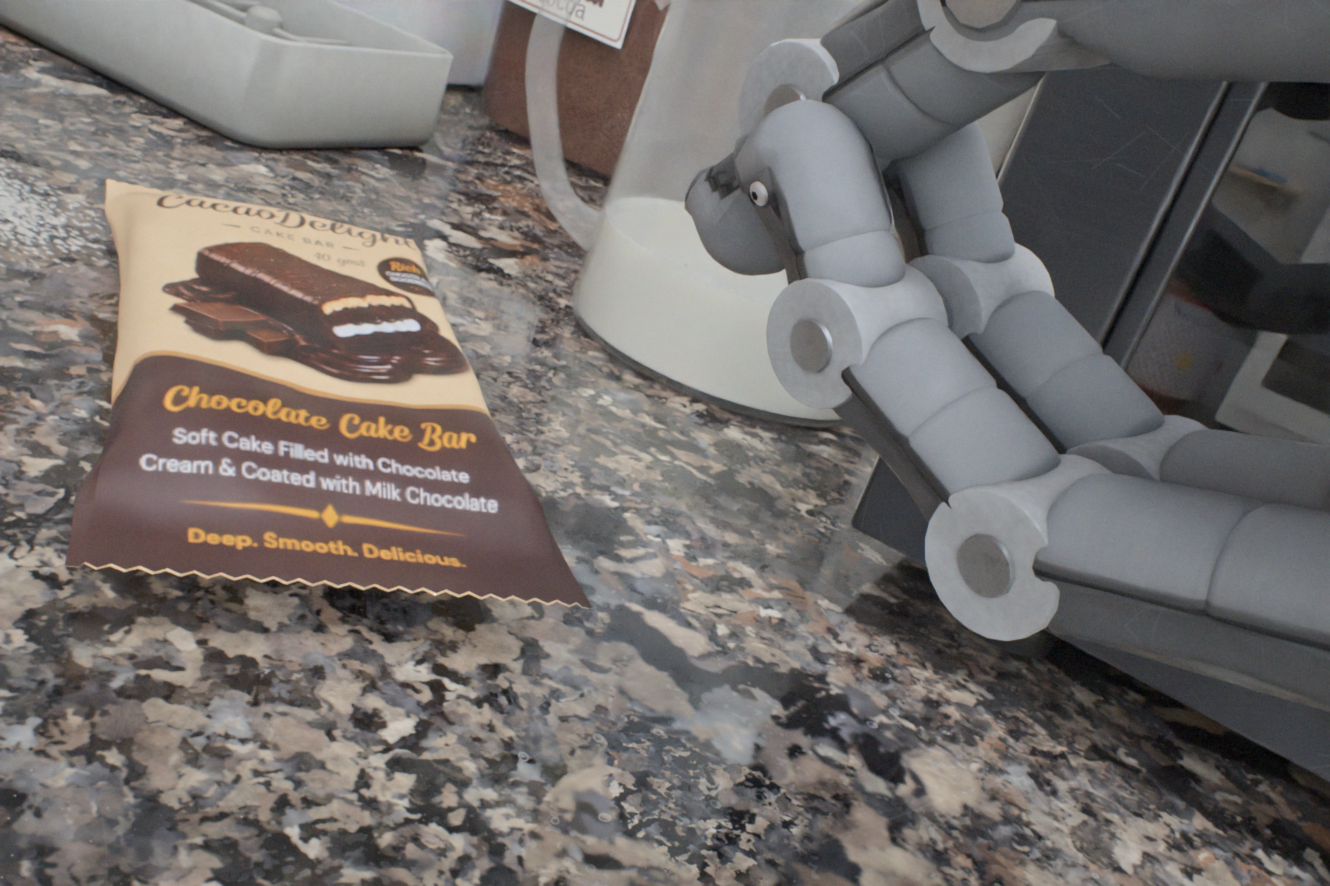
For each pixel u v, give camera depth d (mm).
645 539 270
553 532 260
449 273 384
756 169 132
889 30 128
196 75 431
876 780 218
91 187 352
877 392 126
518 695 207
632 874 178
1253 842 239
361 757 182
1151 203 214
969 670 264
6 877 146
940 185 141
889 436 128
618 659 226
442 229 422
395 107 480
